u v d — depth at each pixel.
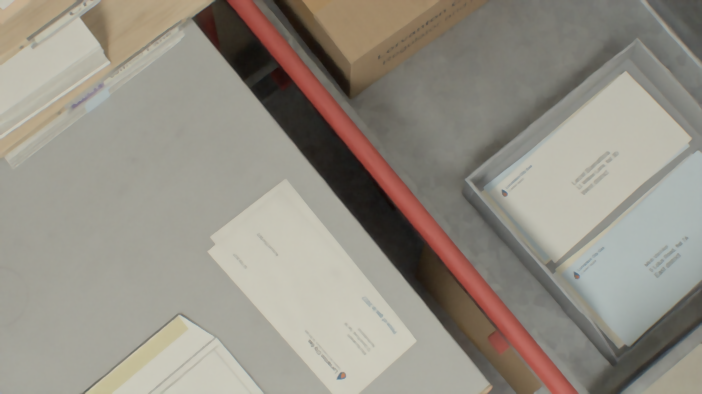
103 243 1.547
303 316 1.528
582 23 1.795
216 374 1.512
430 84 1.775
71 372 1.515
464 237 1.731
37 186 1.561
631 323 1.698
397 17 1.656
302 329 1.524
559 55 1.785
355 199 2.244
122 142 1.573
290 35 1.667
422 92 1.772
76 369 1.516
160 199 1.559
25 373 1.514
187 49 1.598
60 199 1.558
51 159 1.568
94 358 1.518
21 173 1.564
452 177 1.748
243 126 1.578
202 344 1.522
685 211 1.730
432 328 1.529
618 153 1.745
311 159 2.258
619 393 1.584
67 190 1.560
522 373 2.046
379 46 1.658
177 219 1.554
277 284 1.535
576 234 1.722
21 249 1.545
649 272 1.712
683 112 1.751
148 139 1.574
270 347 1.523
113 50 1.247
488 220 1.724
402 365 1.520
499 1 1.800
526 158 1.745
